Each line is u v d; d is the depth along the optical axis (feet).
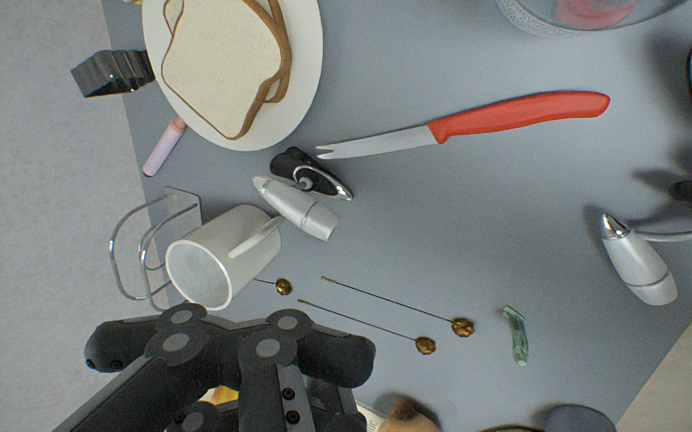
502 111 0.797
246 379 0.307
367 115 0.961
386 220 1.076
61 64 1.145
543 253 0.931
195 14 0.926
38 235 1.194
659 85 0.701
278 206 0.888
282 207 0.882
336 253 1.208
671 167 0.748
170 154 1.322
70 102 1.196
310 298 1.352
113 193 1.422
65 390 1.417
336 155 1.025
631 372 0.973
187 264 1.174
